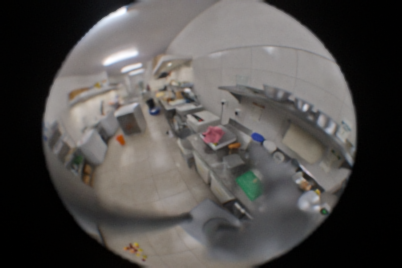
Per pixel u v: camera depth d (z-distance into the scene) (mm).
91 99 1888
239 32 445
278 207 55
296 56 226
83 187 490
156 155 1936
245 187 549
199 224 337
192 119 1305
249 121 986
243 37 466
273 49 349
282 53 311
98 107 2484
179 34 1262
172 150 2067
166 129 2813
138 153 1970
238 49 626
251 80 736
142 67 4724
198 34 877
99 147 1623
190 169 1644
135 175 1456
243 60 673
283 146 667
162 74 3391
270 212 55
